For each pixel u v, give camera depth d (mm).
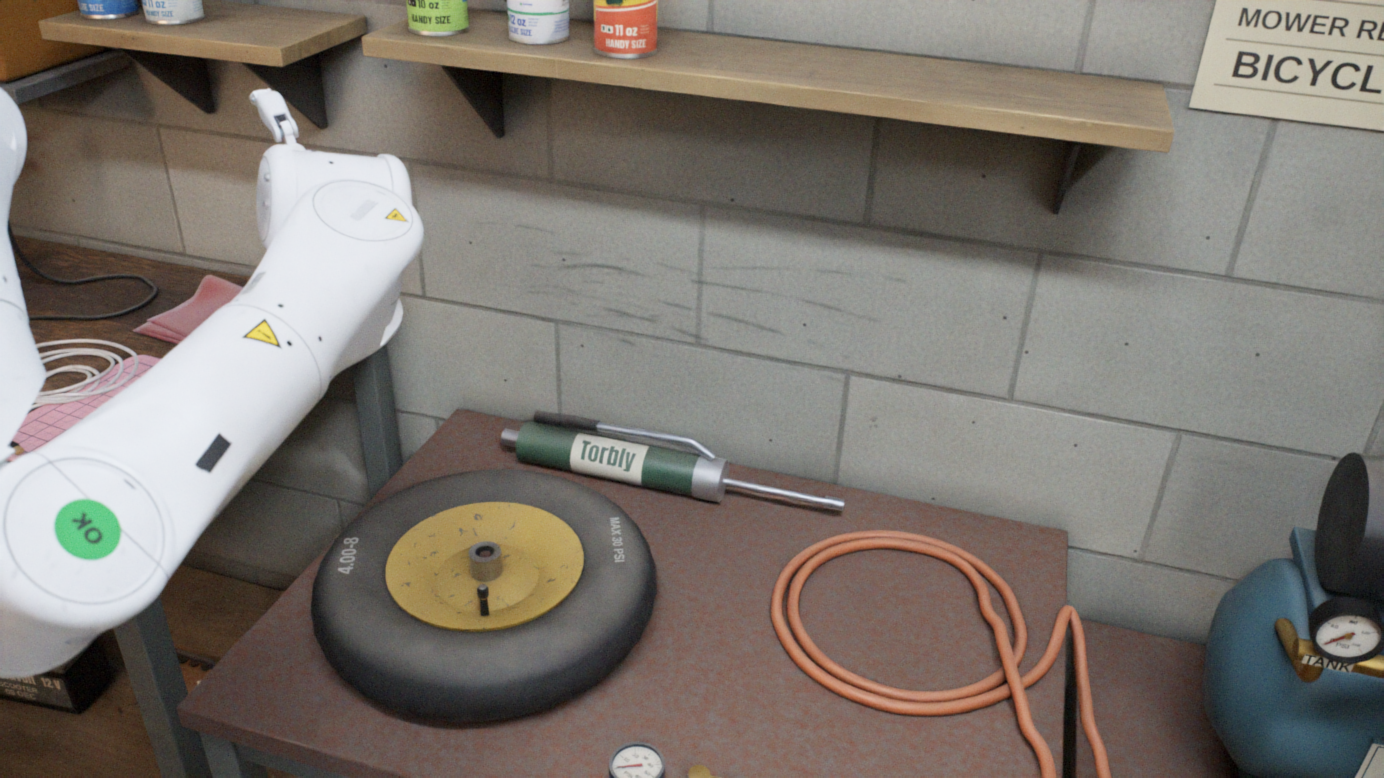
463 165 1430
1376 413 1234
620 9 1116
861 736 1118
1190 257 1212
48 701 1680
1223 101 1121
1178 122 1148
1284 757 1066
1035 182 1223
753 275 1384
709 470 1422
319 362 653
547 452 1474
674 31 1254
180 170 1573
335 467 1776
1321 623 910
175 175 1580
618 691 1160
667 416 1530
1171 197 1187
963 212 1264
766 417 1482
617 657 1145
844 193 1296
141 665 1227
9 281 526
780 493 1420
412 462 1506
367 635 1106
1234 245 1192
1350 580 1008
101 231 1677
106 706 1703
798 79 1095
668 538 1383
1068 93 1087
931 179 1256
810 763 1086
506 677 1078
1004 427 1383
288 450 1789
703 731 1117
